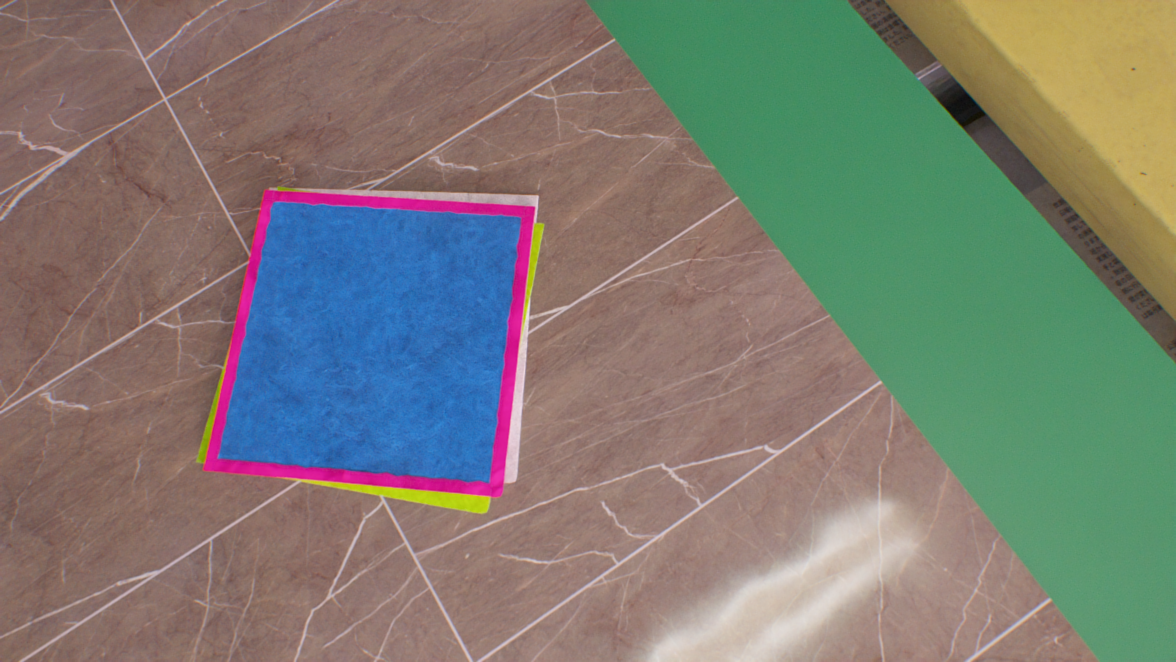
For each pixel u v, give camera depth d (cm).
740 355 42.0
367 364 42.5
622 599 38.9
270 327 43.4
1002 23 45.8
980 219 43.5
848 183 44.6
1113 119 43.7
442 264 43.9
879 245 43.4
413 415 41.6
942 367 41.3
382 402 41.9
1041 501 39.1
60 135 48.3
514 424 41.4
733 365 41.9
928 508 39.3
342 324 43.3
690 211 44.5
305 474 41.0
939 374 41.2
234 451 41.6
